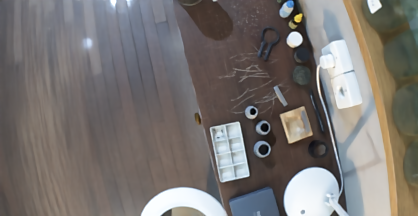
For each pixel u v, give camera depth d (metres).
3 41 1.634
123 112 1.599
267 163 0.838
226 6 0.874
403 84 0.382
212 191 1.568
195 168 1.577
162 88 1.609
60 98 1.604
